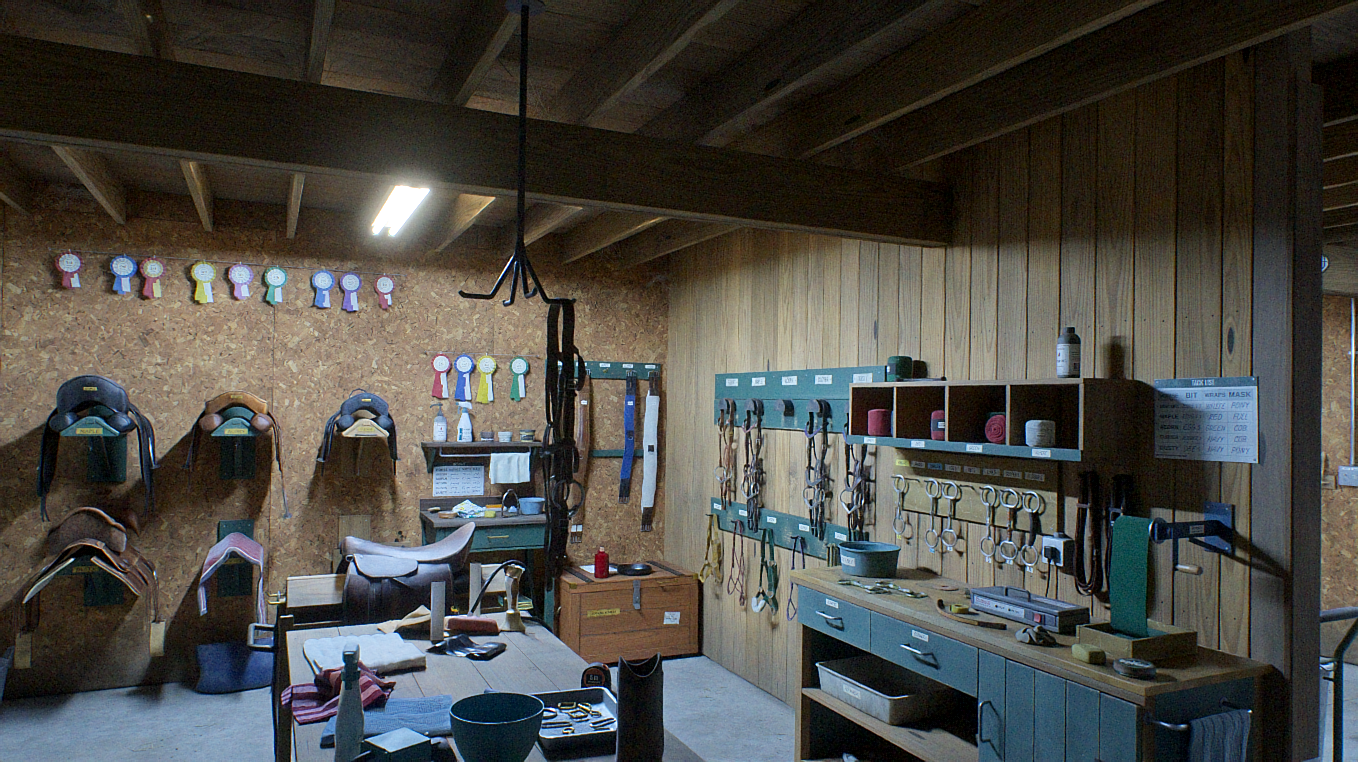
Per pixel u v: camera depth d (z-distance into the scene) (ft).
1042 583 9.762
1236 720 6.962
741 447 16.002
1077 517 9.159
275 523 15.729
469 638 8.613
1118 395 8.621
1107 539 9.025
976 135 9.309
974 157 10.853
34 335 14.224
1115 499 8.766
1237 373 7.851
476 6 7.547
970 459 10.713
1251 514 7.727
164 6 7.812
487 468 17.370
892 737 9.647
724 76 8.955
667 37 7.067
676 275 18.727
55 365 14.343
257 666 14.750
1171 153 8.474
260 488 15.629
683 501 18.169
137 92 7.371
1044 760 7.686
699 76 9.257
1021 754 7.921
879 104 8.732
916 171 11.819
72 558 12.829
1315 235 7.521
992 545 10.443
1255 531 7.674
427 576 9.834
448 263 17.068
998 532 10.362
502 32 6.819
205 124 7.586
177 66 7.498
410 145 8.321
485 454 16.806
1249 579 7.720
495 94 9.914
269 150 7.800
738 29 8.081
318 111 7.976
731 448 16.151
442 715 6.399
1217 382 7.999
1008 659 8.095
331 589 9.689
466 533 10.342
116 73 7.308
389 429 15.698
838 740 11.619
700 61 8.852
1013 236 10.254
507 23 6.654
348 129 8.085
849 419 11.782
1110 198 9.081
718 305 16.942
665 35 7.105
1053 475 9.580
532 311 17.781
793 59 7.771
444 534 15.545
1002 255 10.400
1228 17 6.874
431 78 9.453
